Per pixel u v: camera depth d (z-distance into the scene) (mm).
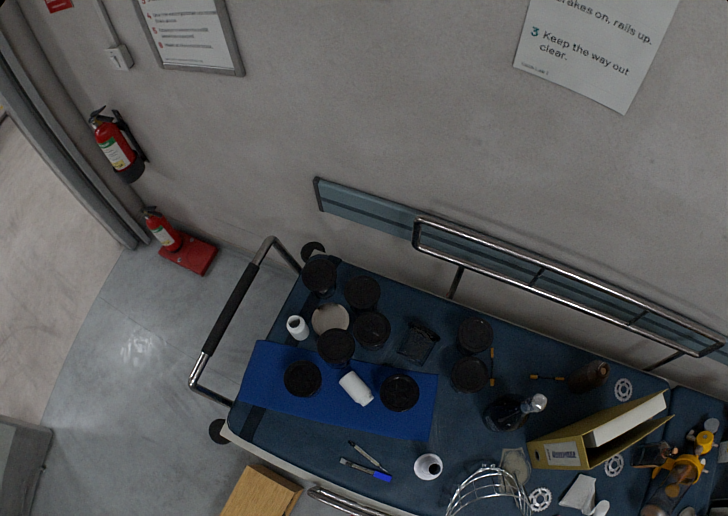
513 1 468
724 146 446
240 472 1569
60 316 1930
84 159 1447
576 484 814
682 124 476
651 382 931
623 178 652
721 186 512
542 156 718
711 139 456
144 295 1978
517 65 567
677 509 723
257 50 768
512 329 1039
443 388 978
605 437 613
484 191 890
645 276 850
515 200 867
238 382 1763
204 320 1906
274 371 1008
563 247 926
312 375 923
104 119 1147
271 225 1565
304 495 1522
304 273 1041
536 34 499
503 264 1074
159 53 860
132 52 896
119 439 1615
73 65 1046
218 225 1831
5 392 1681
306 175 1146
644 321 977
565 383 959
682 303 849
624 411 645
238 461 1593
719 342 715
